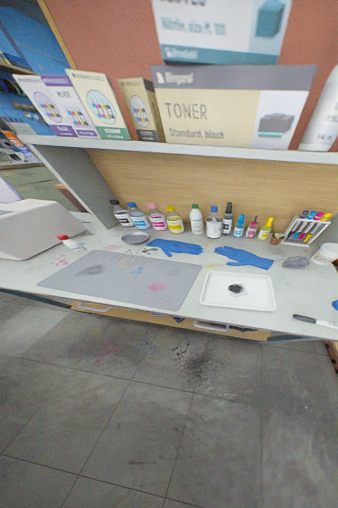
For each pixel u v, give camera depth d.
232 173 0.451
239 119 0.269
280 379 0.818
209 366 0.851
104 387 0.759
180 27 0.195
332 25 0.284
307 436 0.661
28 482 0.544
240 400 0.744
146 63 0.357
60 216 0.489
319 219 0.472
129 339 0.945
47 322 1.006
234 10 0.186
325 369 0.865
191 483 0.557
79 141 0.322
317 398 0.763
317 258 0.475
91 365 0.829
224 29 0.197
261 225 0.616
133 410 0.699
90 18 0.316
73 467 0.573
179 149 0.306
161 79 0.244
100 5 0.301
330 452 0.629
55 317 1.036
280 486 0.561
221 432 0.659
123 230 0.606
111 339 0.940
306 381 0.817
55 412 0.683
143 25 0.314
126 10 0.302
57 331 0.963
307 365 0.877
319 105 0.263
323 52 0.310
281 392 0.775
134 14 0.304
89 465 0.578
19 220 0.401
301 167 0.409
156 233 0.599
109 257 0.463
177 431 0.655
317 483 0.569
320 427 0.684
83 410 0.692
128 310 0.908
